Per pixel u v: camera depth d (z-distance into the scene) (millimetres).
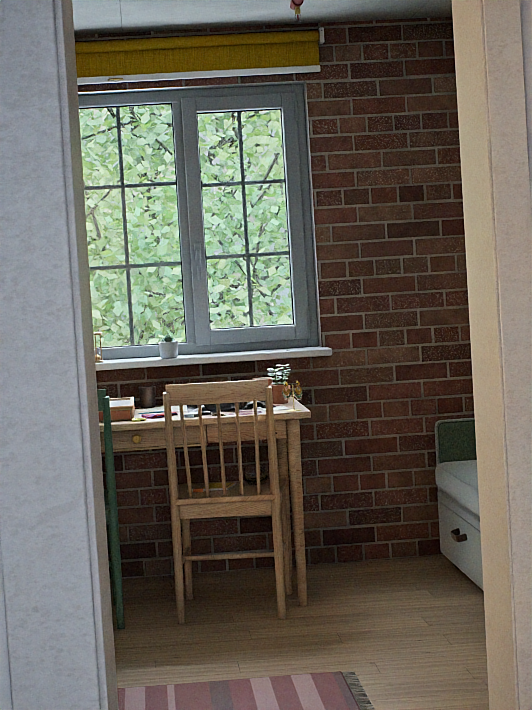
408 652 5228
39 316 1021
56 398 1024
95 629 1037
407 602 5999
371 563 6827
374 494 6883
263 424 6008
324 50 6772
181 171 6825
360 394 6853
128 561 6817
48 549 1029
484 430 2557
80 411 1029
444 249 6850
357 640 5440
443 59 6812
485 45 2393
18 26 1012
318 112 6783
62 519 1028
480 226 2488
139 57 6686
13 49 1012
